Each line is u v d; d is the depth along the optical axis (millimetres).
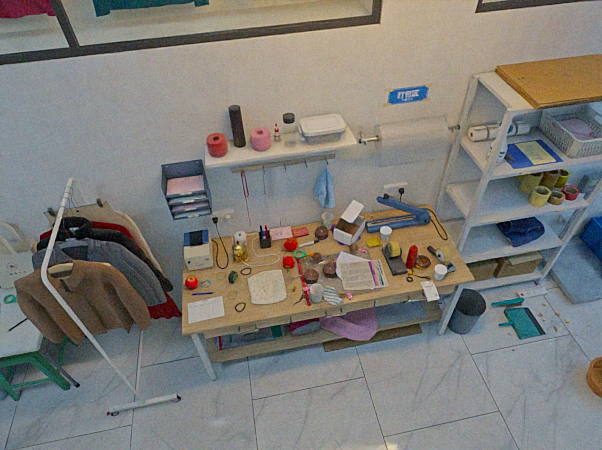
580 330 3125
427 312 3044
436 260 2684
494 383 2868
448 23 2119
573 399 2778
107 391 2911
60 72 1926
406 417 2731
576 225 2906
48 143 2164
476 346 3061
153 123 2198
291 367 2992
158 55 1956
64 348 2983
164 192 2357
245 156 2249
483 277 3288
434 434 2654
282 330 2965
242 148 2300
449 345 3073
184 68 2023
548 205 2763
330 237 2850
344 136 2351
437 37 2161
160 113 2165
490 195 2819
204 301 2520
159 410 2810
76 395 2898
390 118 2468
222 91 2145
